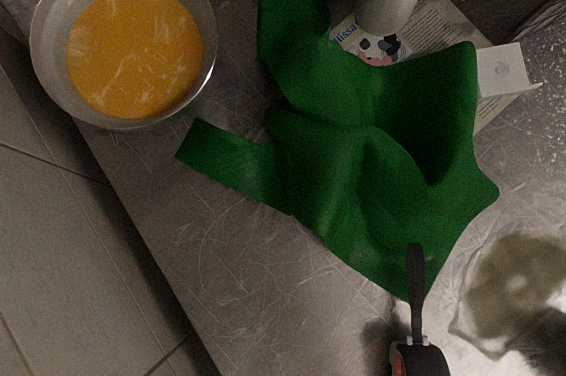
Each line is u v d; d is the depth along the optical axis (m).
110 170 0.498
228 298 0.483
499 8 0.522
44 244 0.340
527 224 0.493
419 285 0.433
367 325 0.480
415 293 0.435
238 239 0.490
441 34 0.517
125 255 0.501
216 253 0.488
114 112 0.477
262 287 0.484
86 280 0.373
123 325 0.390
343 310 0.482
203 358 0.558
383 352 0.477
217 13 0.520
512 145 0.503
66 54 0.484
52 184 0.422
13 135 0.403
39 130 0.474
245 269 0.486
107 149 0.501
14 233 0.309
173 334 0.502
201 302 0.482
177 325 0.534
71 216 0.421
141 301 0.466
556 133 0.505
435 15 0.520
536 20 0.465
